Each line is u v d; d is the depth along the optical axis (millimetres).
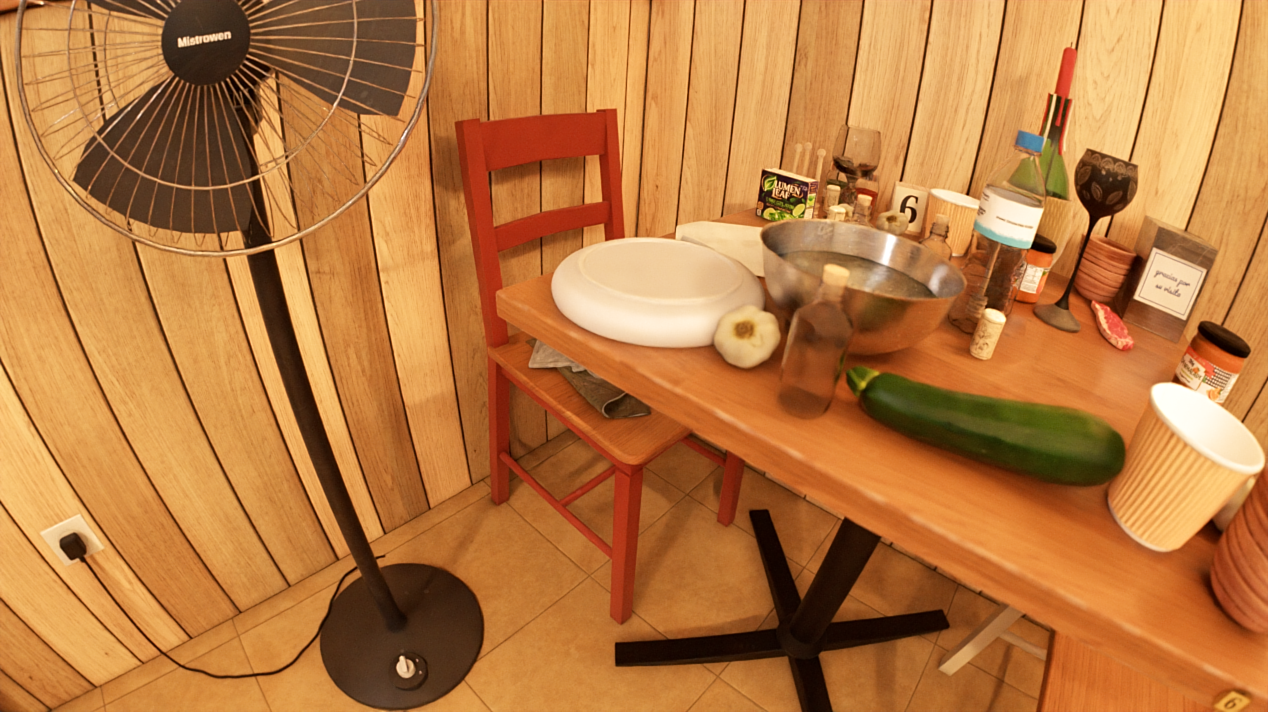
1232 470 165
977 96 685
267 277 480
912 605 940
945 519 253
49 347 461
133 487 604
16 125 350
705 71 1022
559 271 469
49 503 493
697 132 1093
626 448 714
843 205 700
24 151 368
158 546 656
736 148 1042
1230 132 416
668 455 1359
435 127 815
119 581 605
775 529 1143
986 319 397
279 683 716
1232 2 344
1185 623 165
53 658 507
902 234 696
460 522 1118
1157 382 386
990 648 823
